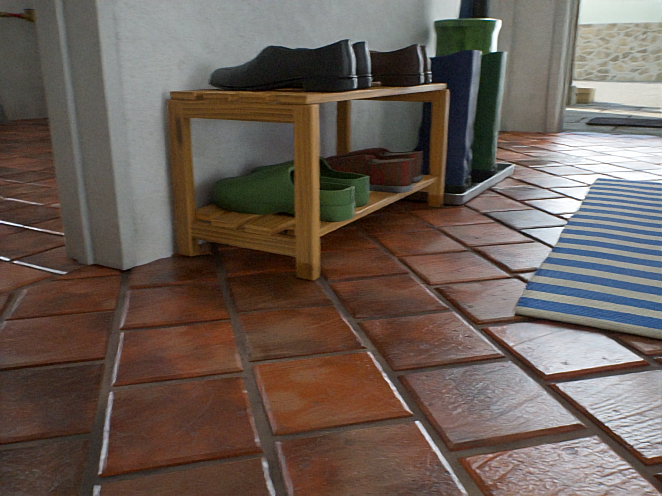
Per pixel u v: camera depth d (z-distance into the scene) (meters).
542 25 3.044
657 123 3.563
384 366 0.742
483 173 1.811
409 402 0.664
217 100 1.016
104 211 1.050
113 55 0.977
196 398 0.663
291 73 1.025
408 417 0.636
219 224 1.084
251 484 0.526
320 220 1.075
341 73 0.999
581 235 1.251
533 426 0.612
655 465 0.560
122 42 0.989
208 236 1.105
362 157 1.338
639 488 0.523
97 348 0.777
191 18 1.116
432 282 1.013
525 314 0.870
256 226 1.044
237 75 1.064
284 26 1.371
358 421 0.624
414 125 2.129
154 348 0.780
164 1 1.053
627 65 12.057
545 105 3.136
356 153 1.466
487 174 1.812
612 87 8.927
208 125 1.199
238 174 1.305
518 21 3.094
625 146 2.648
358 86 1.104
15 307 0.909
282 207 1.100
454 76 1.505
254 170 1.291
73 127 1.023
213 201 1.246
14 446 0.588
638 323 0.830
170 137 1.087
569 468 0.549
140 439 0.591
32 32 3.865
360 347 0.787
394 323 0.855
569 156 2.354
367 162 1.325
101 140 1.008
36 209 1.511
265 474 0.539
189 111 1.052
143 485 0.525
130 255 1.071
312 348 0.779
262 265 1.095
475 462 0.557
